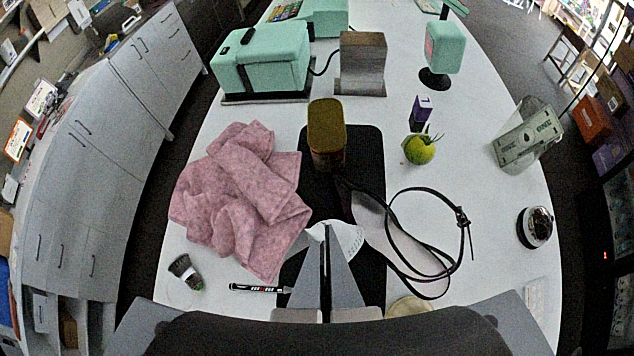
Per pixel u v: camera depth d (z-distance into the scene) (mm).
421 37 593
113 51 863
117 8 929
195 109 1756
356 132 419
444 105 445
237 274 309
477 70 507
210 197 333
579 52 1218
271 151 418
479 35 2144
